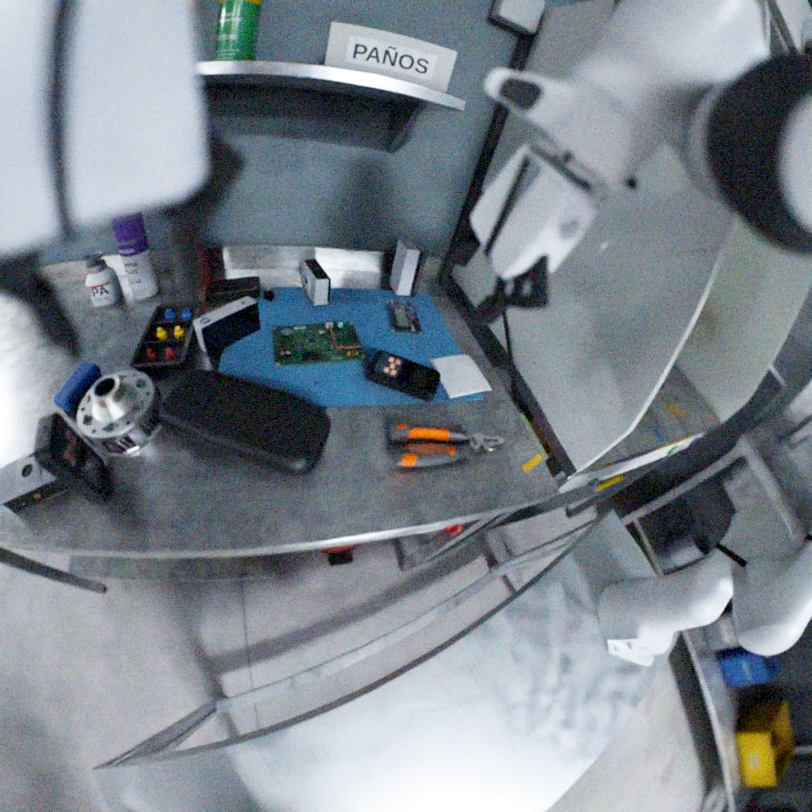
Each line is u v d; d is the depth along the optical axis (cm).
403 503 37.3
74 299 47.4
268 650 79.2
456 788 24.4
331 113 45.5
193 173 9.5
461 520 38.6
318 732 28.4
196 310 49.6
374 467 39.8
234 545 29.1
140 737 44.7
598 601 48.9
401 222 69.2
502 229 23.3
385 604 99.1
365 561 108.6
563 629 44.5
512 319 58.8
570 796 50.0
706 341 75.4
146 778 15.7
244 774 21.3
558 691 36.4
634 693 35.3
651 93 9.4
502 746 29.6
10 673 34.2
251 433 34.1
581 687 36.8
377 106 46.1
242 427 34.2
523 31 33.2
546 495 42.4
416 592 104.2
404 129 44.6
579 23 24.4
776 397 84.0
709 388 75.6
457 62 40.1
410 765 26.8
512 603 47.1
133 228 40.7
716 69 6.1
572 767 26.2
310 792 21.6
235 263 64.8
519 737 30.7
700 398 78.1
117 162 6.7
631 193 29.6
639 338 33.0
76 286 50.4
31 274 6.9
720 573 29.0
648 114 10.5
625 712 32.7
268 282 64.0
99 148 5.9
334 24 24.1
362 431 43.2
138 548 25.3
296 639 84.1
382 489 38.0
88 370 32.9
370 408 46.3
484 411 51.3
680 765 49.4
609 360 38.0
